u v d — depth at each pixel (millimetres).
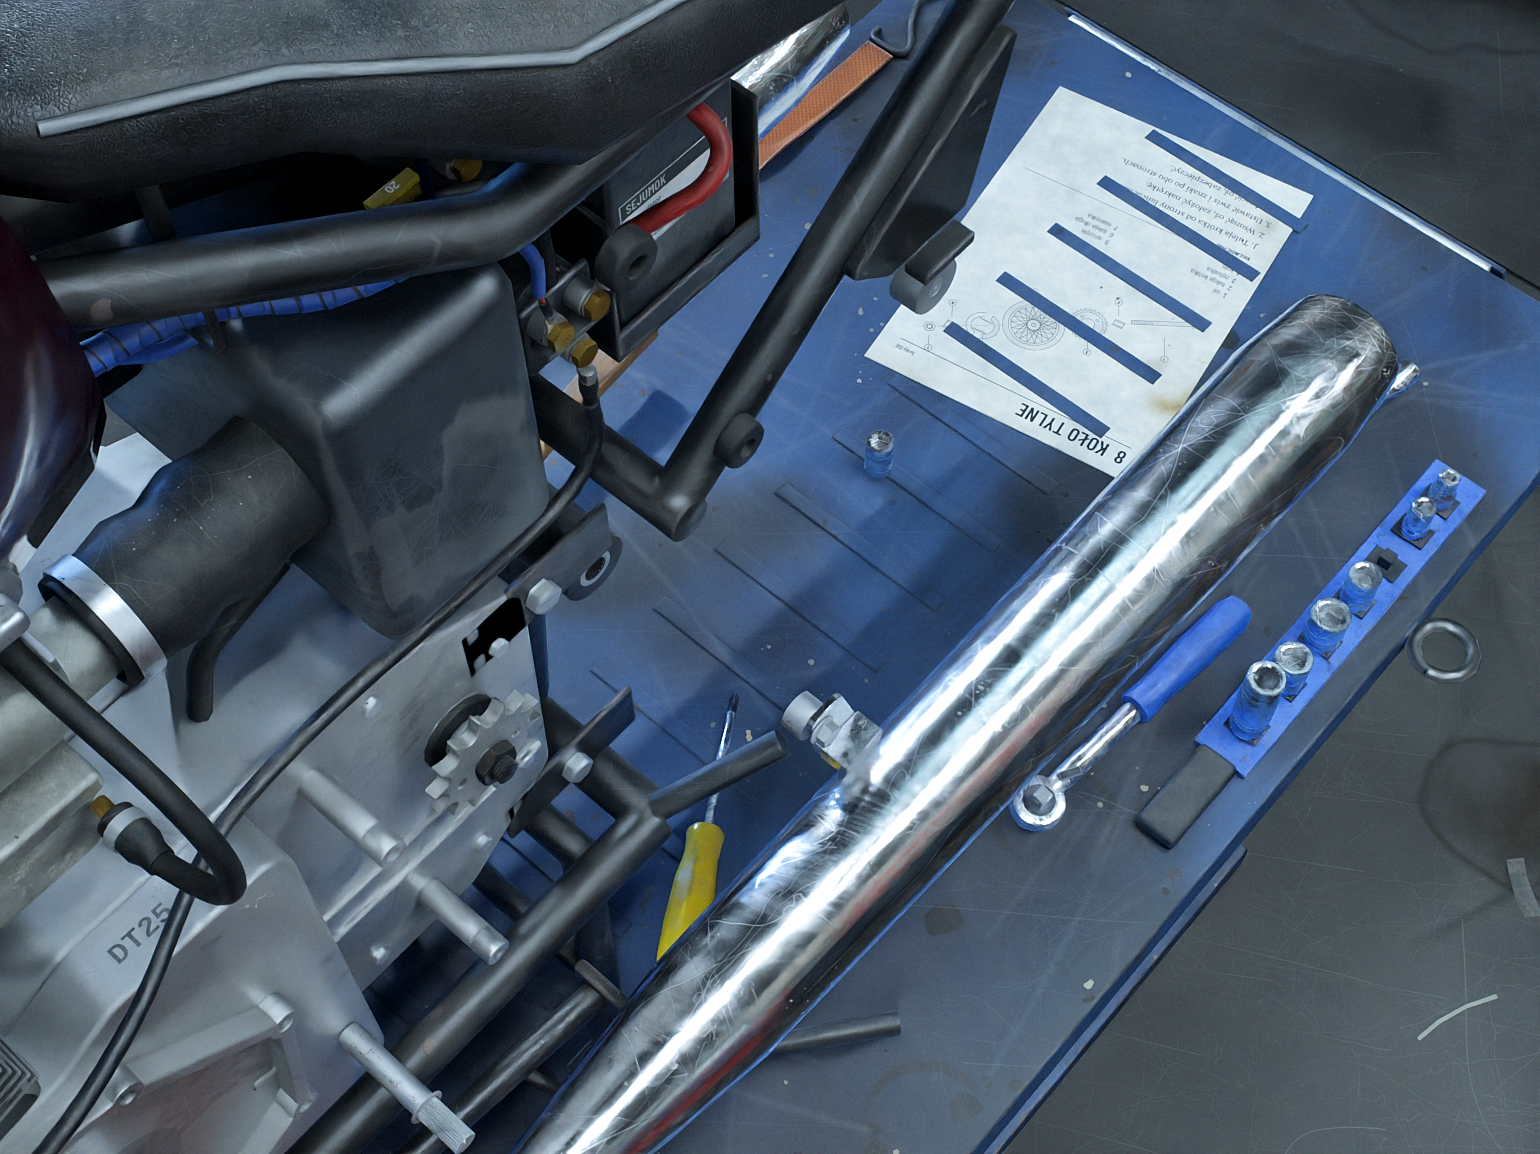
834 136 1588
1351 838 1861
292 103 556
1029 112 1600
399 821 931
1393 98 2300
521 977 1044
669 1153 1203
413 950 1265
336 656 835
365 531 726
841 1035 1198
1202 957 1806
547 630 1375
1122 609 1103
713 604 1384
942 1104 1217
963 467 1438
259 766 810
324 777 838
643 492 860
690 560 1401
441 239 633
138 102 537
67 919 779
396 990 1251
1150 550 1114
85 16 543
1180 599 1123
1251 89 2307
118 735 621
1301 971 1799
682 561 1401
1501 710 1924
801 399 1467
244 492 700
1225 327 1496
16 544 553
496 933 985
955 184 853
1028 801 1294
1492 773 1892
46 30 539
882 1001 1248
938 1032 1238
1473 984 1793
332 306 662
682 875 1261
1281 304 1507
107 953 772
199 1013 818
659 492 857
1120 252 1530
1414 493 1421
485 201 640
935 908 1277
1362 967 1801
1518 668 1946
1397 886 1838
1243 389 1157
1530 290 2166
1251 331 1495
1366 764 1897
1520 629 1966
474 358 710
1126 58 1627
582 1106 1001
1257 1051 1764
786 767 1325
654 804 1080
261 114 555
